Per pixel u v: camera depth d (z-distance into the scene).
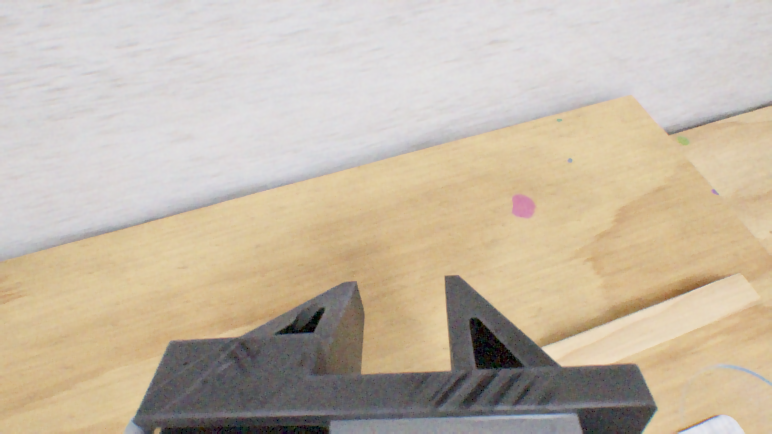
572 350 0.293
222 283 0.335
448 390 0.070
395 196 0.379
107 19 0.233
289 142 0.363
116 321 0.319
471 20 0.318
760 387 0.304
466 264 0.348
